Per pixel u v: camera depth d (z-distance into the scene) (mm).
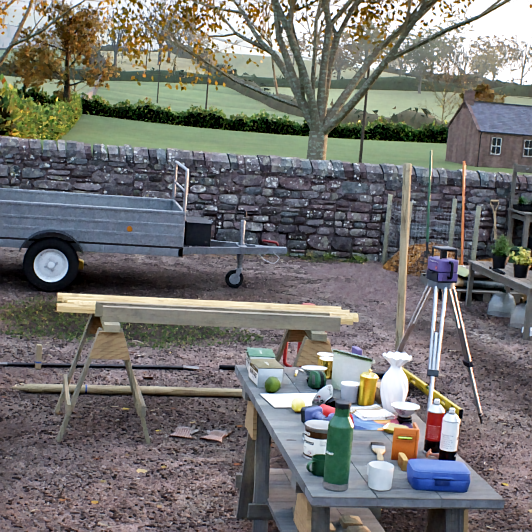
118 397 7550
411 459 4012
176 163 12293
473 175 15439
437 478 3897
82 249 11206
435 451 4326
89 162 14470
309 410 4571
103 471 6075
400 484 3956
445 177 15314
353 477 3989
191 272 13023
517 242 15627
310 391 5124
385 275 14004
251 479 5483
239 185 14866
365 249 15238
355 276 13730
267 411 4739
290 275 13398
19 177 14351
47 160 14380
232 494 5879
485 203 15509
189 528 5388
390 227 15271
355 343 9879
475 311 11952
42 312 10098
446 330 10810
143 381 7999
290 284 12745
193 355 8927
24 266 10982
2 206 11044
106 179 14528
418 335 10455
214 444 6710
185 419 7163
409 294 12718
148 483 5952
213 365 8654
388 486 3876
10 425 6751
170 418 7160
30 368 8115
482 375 9063
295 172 14953
